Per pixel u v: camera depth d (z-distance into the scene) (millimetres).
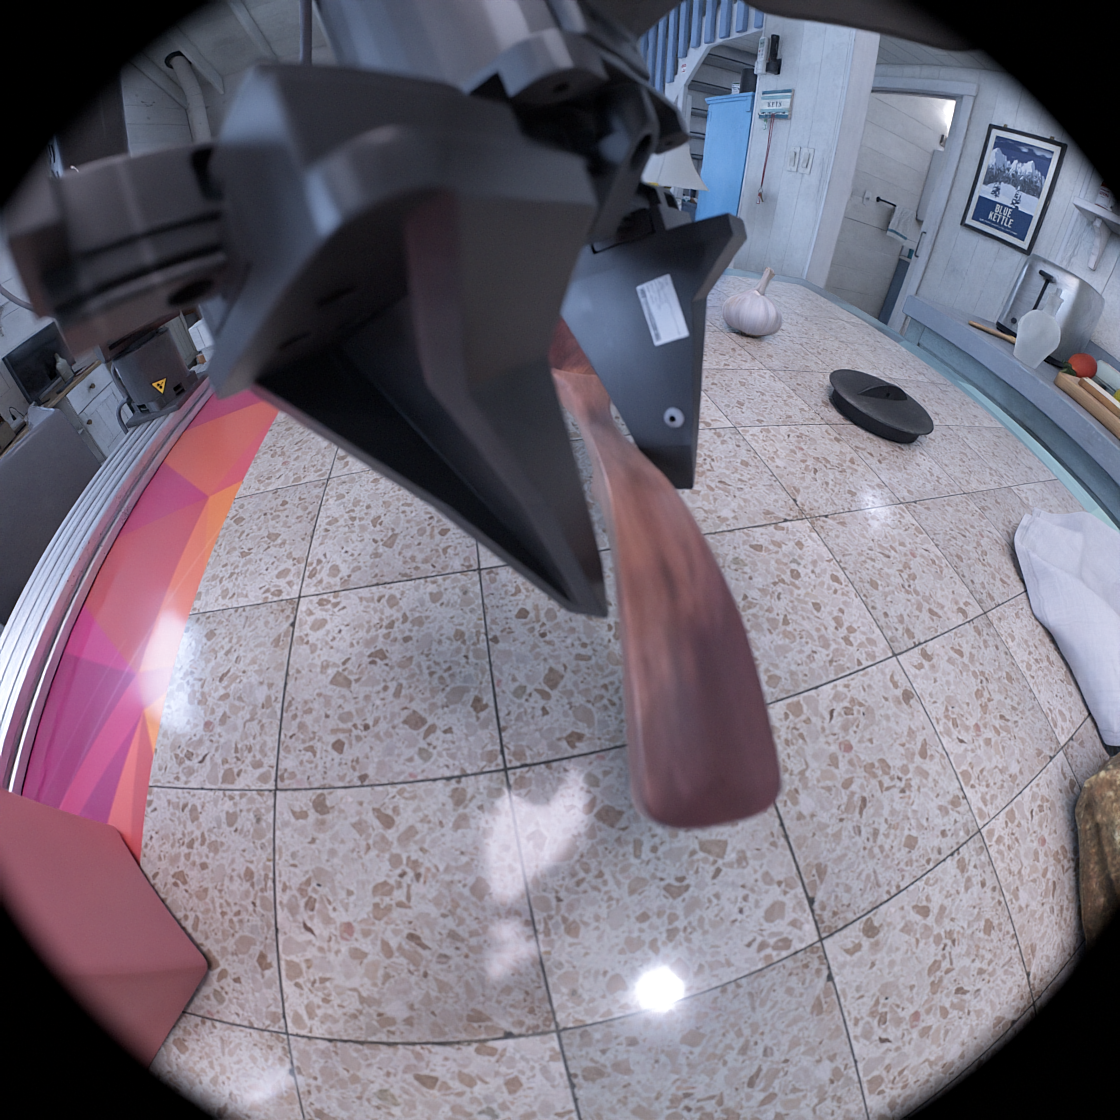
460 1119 55
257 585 177
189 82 1535
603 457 114
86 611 162
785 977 82
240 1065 53
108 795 104
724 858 110
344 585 178
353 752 131
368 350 66
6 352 1021
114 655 147
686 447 120
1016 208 922
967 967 67
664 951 92
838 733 134
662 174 1172
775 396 295
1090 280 400
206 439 269
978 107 785
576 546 73
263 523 204
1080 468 338
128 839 95
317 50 2014
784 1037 69
